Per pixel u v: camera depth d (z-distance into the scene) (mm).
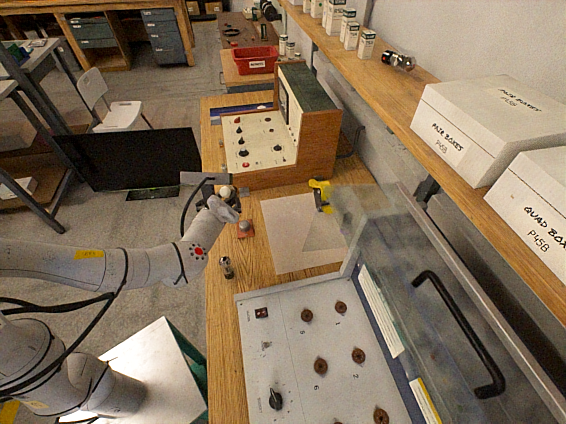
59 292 1745
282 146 1175
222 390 650
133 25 4627
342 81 1274
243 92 1761
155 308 1679
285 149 1160
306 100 988
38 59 2066
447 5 669
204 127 1427
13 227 2095
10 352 345
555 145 378
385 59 712
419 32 777
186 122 3136
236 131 1241
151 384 807
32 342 374
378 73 692
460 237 691
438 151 461
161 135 1968
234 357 698
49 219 1934
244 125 1286
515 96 427
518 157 333
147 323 1619
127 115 2535
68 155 1992
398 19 856
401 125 526
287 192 1105
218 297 805
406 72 697
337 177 1169
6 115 3213
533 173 318
